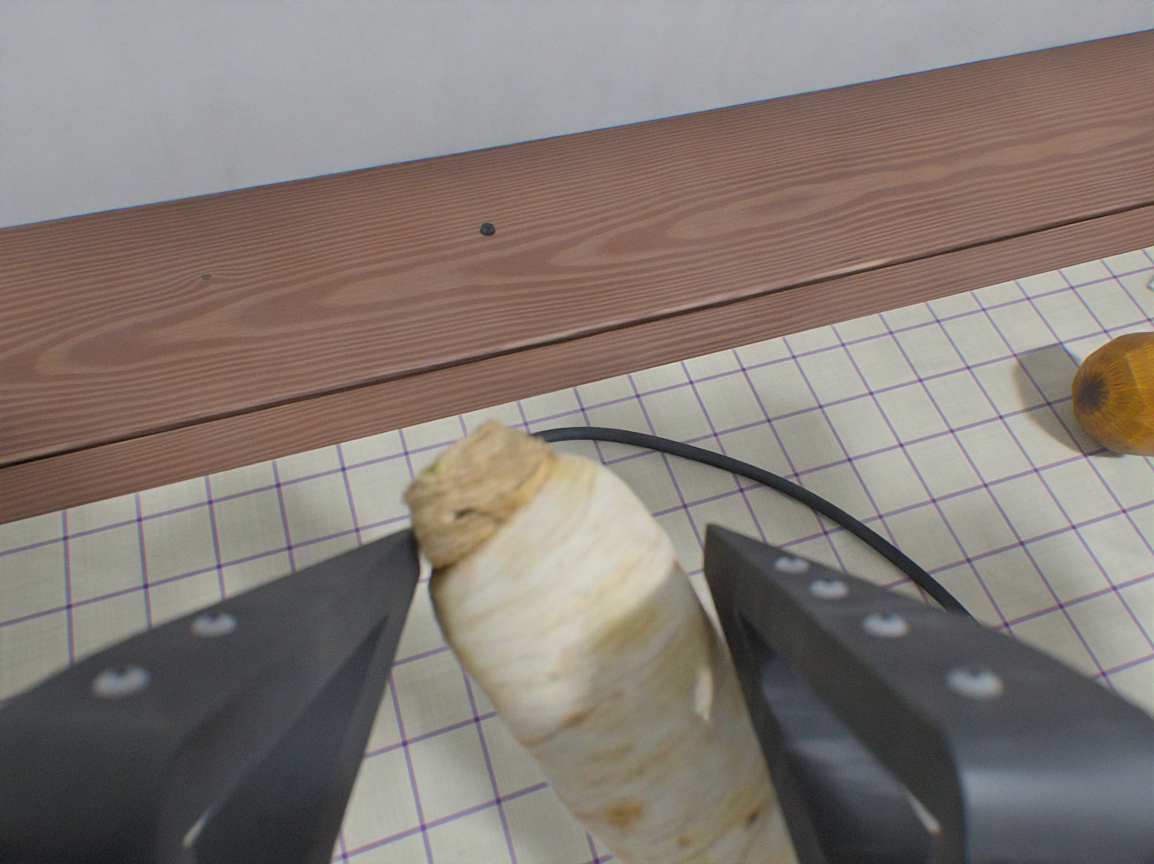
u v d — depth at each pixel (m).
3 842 0.067
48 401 0.356
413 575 0.141
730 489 0.360
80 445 0.350
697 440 0.371
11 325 0.373
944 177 0.467
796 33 0.456
